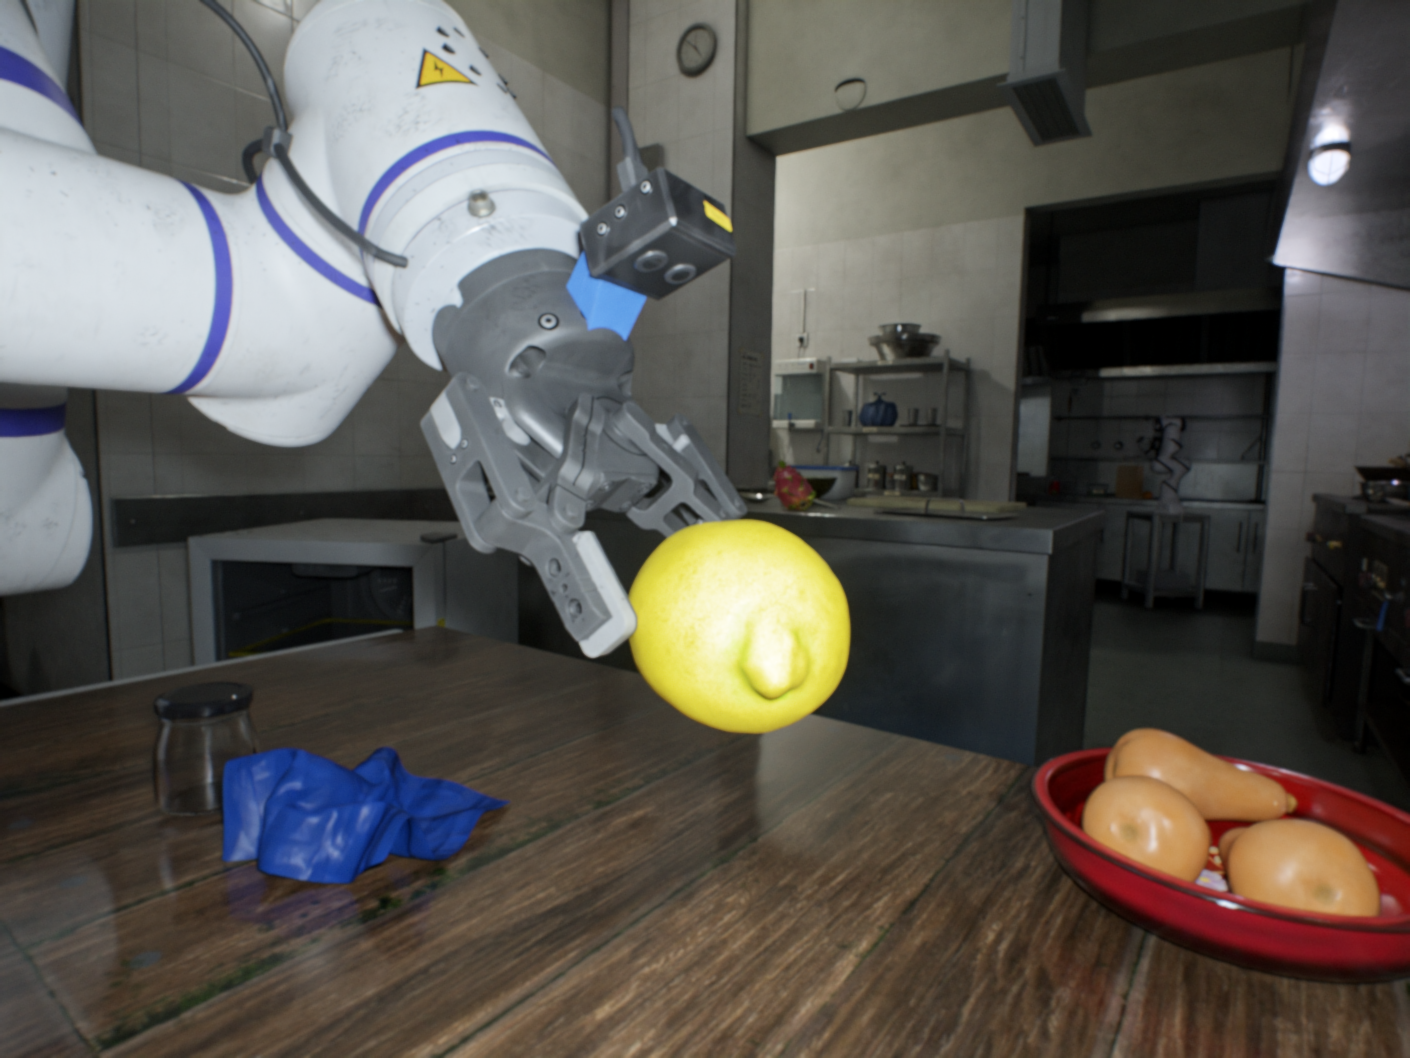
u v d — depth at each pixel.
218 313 0.345
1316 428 3.917
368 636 1.163
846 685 1.552
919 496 4.598
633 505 0.340
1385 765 2.658
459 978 0.404
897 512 1.590
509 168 0.316
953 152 4.818
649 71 3.712
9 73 0.315
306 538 1.452
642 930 0.449
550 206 0.320
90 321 0.306
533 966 0.415
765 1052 0.357
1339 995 0.398
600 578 0.256
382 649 1.076
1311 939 0.380
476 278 0.307
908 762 0.707
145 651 2.417
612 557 1.871
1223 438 6.157
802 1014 0.382
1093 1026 0.376
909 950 0.434
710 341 3.631
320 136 0.344
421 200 0.307
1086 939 0.445
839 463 5.402
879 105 3.217
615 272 0.291
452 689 0.901
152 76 2.315
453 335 0.312
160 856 0.517
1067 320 5.904
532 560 0.263
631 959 0.422
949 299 4.900
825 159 5.293
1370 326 3.767
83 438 2.325
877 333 5.180
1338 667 2.874
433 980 0.402
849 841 0.558
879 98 3.199
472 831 0.563
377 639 1.133
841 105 3.285
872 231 5.147
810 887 0.497
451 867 0.513
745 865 0.523
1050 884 0.504
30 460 0.678
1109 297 6.535
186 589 2.503
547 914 0.462
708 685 0.236
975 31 2.970
